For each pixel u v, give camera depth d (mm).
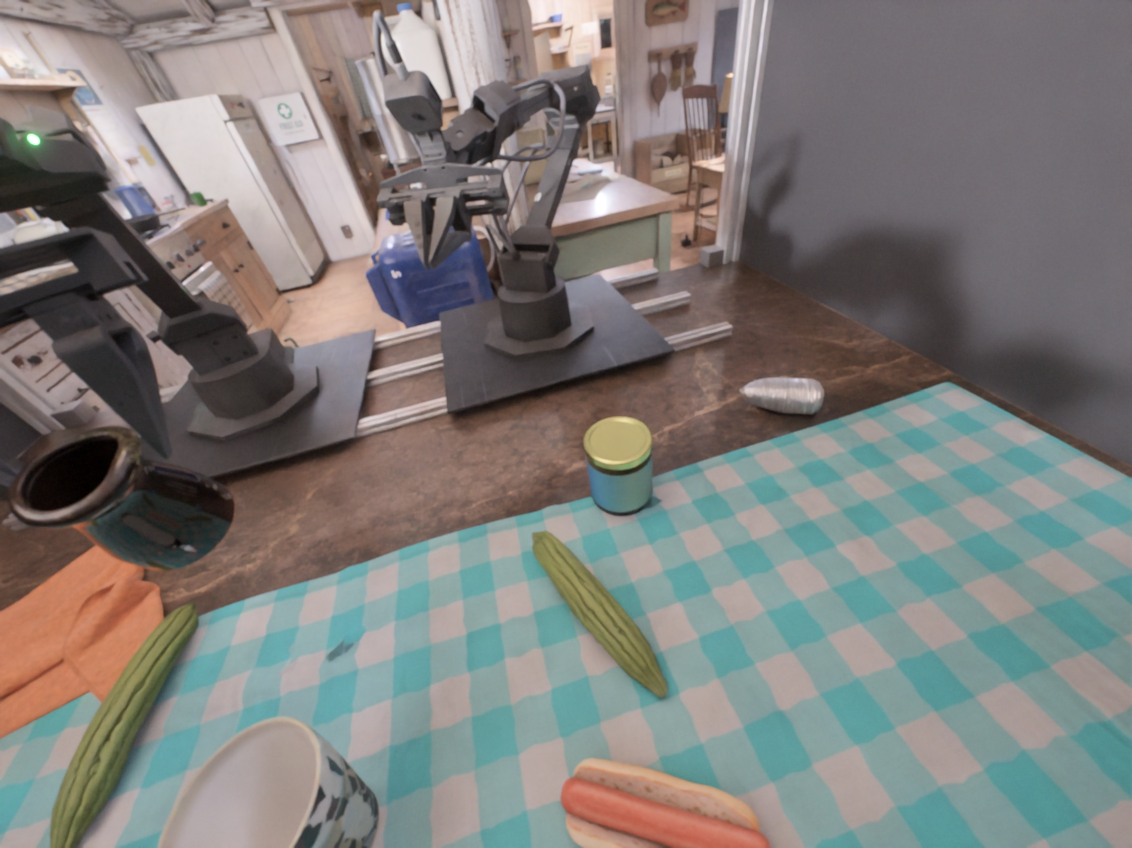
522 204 1120
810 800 280
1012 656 325
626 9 3998
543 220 711
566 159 725
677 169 4597
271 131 3860
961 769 282
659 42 4234
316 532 522
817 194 715
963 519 416
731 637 363
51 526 201
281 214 3638
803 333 707
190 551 262
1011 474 446
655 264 1531
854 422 535
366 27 5881
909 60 527
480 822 295
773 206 821
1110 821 255
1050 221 443
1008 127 454
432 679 371
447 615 415
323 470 610
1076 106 403
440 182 478
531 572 438
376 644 397
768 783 290
